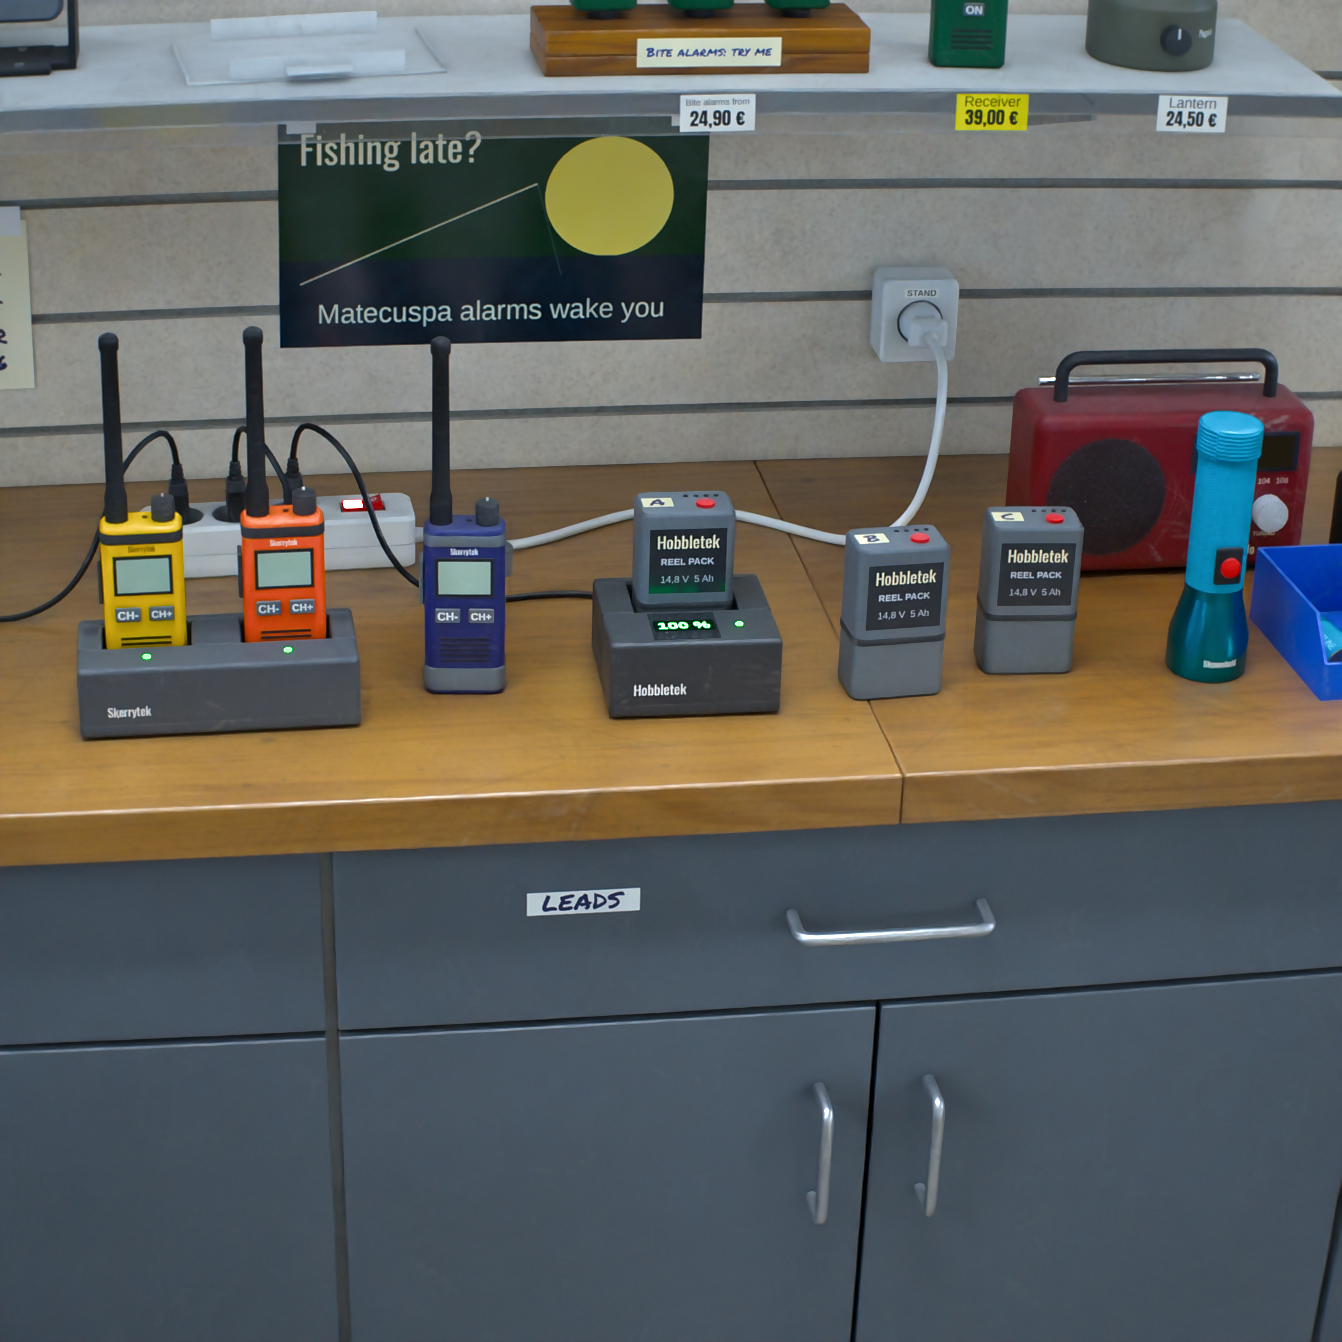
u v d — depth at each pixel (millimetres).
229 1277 2138
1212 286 2531
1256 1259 2288
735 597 2129
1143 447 2282
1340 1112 2236
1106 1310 2286
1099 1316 2287
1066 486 2282
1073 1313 2281
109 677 2001
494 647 2090
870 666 2103
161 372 2416
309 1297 2157
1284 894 2135
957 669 2169
